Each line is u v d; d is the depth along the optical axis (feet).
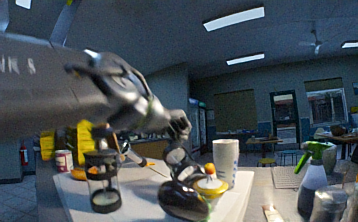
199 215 0.765
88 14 5.552
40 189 0.919
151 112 0.572
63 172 1.608
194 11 6.672
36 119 0.172
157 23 7.510
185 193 0.783
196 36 9.174
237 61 12.770
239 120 15.209
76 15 5.284
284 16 6.156
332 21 5.048
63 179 1.348
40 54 0.183
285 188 1.085
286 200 0.922
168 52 11.315
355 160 0.944
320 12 4.805
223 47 10.679
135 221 0.840
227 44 10.192
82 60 0.314
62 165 1.625
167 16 6.986
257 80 14.517
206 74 17.077
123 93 0.402
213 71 16.105
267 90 13.813
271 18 6.604
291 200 0.892
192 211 0.742
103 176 0.937
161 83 14.578
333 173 1.020
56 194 0.959
